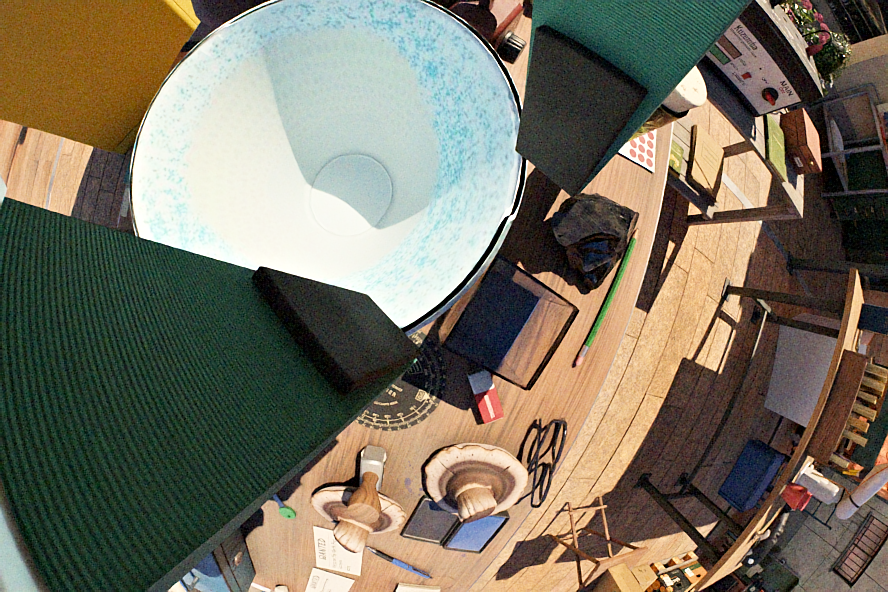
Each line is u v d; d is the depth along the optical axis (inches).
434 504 12.21
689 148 32.64
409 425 11.37
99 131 19.22
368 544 12.63
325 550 12.49
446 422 11.54
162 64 19.26
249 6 6.06
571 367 11.66
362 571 13.14
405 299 5.80
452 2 5.50
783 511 22.39
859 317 17.16
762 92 12.04
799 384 42.90
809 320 45.27
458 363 11.13
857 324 17.36
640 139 10.14
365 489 8.93
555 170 1.98
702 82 3.54
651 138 10.15
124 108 20.24
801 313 51.88
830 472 63.56
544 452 12.35
